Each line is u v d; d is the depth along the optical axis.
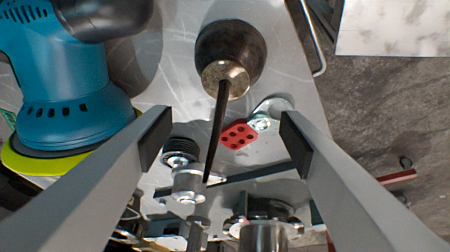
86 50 0.174
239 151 0.340
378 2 0.318
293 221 0.365
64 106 0.174
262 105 0.269
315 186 0.055
